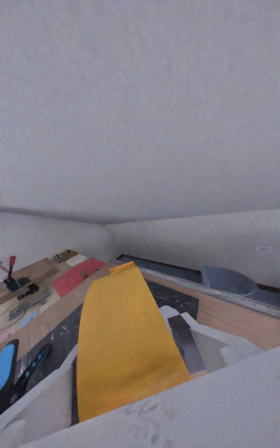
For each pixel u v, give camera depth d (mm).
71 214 998
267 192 399
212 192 417
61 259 1100
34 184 409
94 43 103
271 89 130
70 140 211
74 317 335
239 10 86
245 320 226
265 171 281
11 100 151
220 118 163
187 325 55
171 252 1271
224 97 139
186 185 371
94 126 182
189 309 274
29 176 353
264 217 636
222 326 226
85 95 142
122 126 180
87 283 488
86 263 864
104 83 130
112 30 96
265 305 233
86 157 256
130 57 111
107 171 308
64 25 95
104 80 128
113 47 105
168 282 376
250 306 238
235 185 357
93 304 56
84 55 110
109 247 1892
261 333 203
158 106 151
